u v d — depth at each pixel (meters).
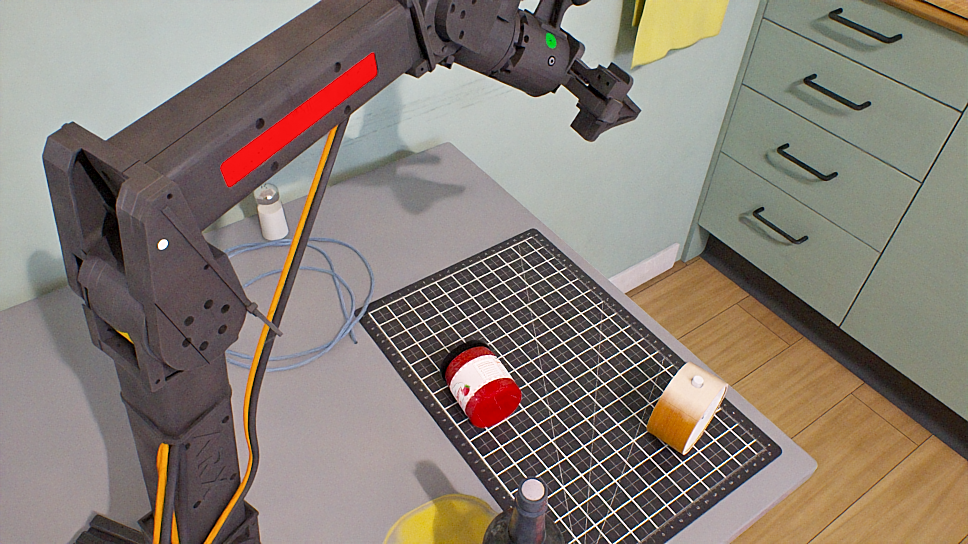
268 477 0.769
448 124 1.236
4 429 0.804
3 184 0.867
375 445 0.799
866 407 1.741
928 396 1.685
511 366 0.875
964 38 1.253
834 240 1.635
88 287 0.393
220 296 0.392
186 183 0.360
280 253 1.013
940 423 1.687
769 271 1.832
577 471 0.777
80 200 0.391
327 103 0.420
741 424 0.823
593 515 0.741
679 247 2.048
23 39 0.788
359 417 0.824
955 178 1.360
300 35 0.418
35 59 0.807
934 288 1.482
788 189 1.684
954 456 1.649
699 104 1.661
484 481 0.766
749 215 1.814
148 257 0.341
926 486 1.594
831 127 1.530
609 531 0.729
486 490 0.763
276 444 0.797
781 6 1.515
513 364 0.878
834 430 1.693
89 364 0.870
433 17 0.458
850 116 1.485
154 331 0.369
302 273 0.986
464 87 1.207
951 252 1.422
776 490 0.769
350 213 1.077
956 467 1.629
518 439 0.803
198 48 0.906
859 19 1.391
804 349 1.865
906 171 1.433
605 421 0.822
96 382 0.852
